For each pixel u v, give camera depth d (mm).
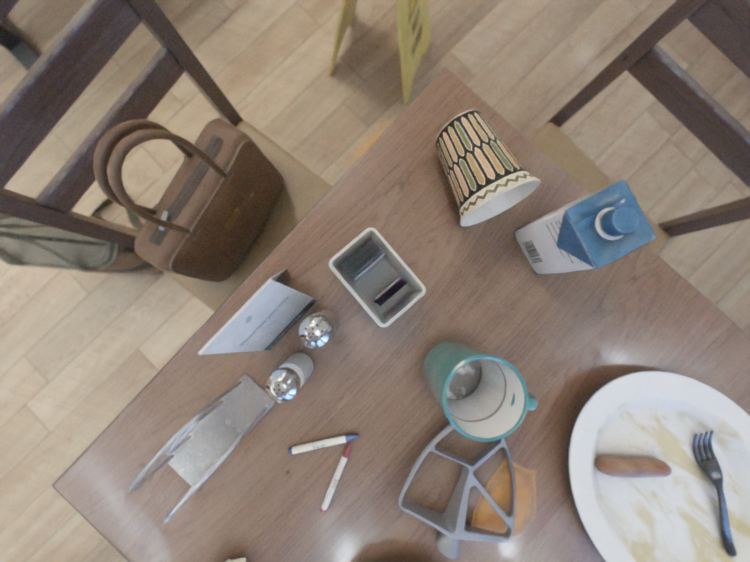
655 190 1114
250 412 339
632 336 346
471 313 347
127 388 1084
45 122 414
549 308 348
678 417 341
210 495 339
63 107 419
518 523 337
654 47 479
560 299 348
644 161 1118
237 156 452
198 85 553
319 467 340
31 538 1063
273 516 338
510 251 350
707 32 426
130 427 342
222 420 338
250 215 543
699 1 408
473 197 287
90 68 417
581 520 338
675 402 331
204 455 337
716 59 1134
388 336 346
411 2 854
